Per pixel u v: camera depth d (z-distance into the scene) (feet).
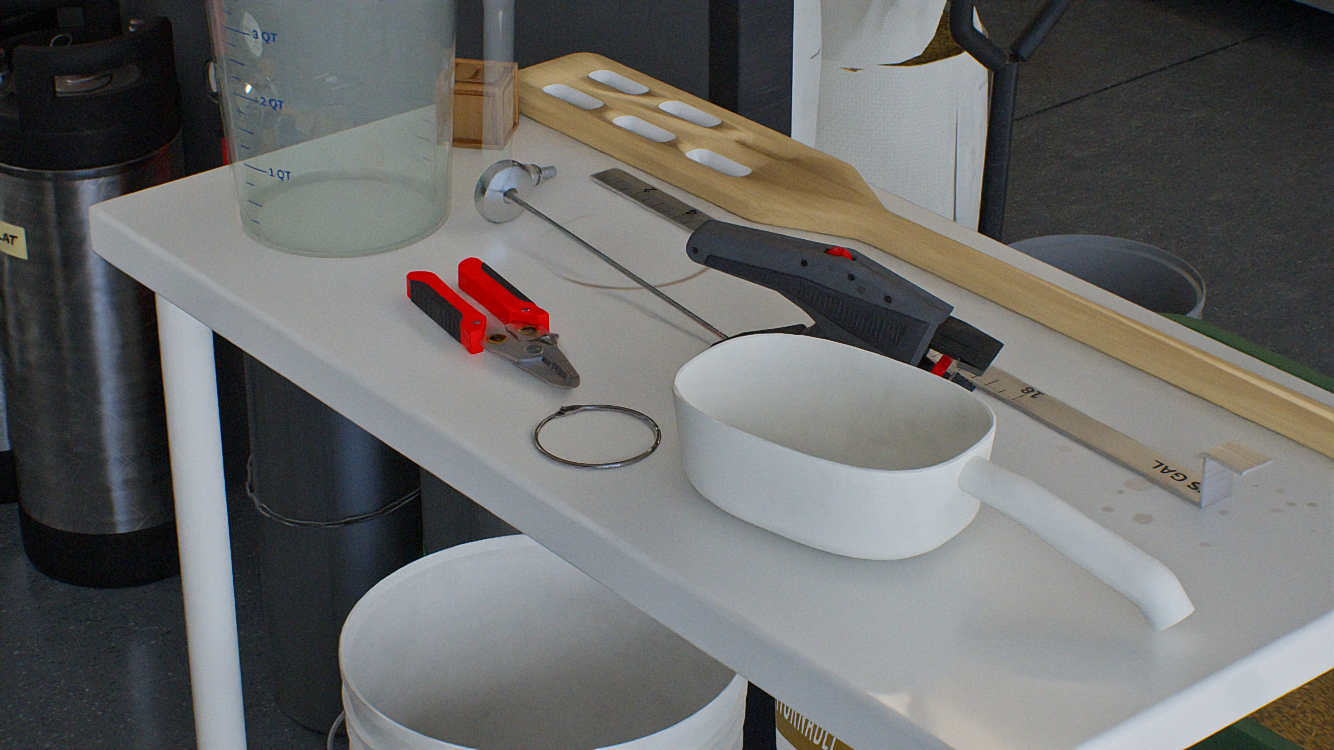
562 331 6.018
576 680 7.552
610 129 6.843
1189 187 13.653
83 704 9.807
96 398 10.100
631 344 5.964
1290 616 5.026
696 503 5.380
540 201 6.609
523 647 7.508
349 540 9.233
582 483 5.448
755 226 6.484
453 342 5.974
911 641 4.958
